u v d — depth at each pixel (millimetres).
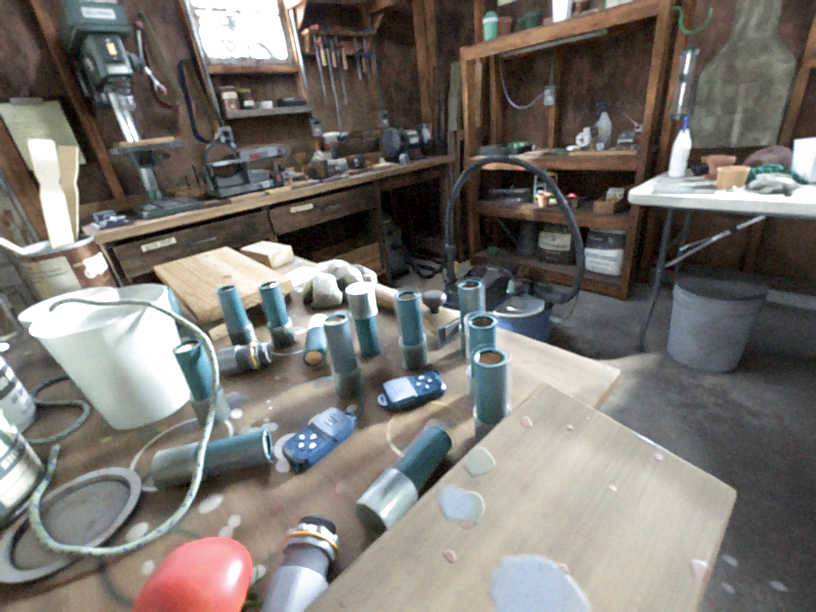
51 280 606
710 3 1917
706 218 2254
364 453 336
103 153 1913
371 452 337
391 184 2454
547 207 2453
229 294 489
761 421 1362
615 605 172
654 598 174
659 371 1662
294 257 887
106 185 2019
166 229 2056
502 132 2997
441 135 3216
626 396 1548
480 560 187
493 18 2227
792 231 2008
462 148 3327
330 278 619
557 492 217
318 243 2969
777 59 1796
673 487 220
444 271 2996
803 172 1383
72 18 1388
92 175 1971
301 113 2577
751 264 2112
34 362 559
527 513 207
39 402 454
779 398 1450
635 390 1573
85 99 1885
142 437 387
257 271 642
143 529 291
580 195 2739
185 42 2100
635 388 1584
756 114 1928
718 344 1554
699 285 1561
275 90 2480
